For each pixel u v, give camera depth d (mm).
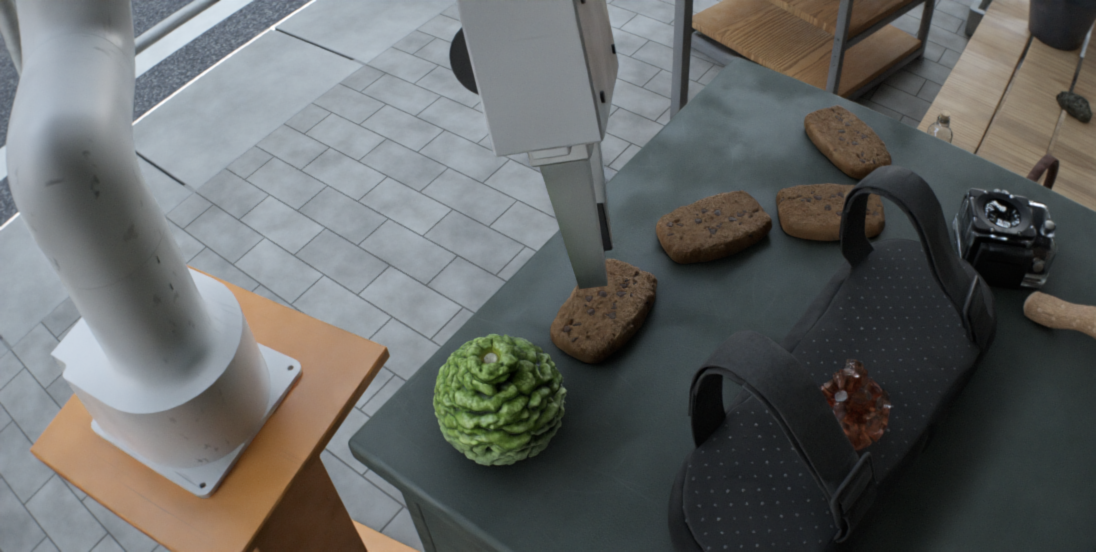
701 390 418
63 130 419
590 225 495
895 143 668
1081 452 474
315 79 2337
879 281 507
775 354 380
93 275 473
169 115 2275
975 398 507
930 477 473
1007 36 1528
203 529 563
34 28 476
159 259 505
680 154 664
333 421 623
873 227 593
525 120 435
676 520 418
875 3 2051
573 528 466
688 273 584
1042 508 452
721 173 648
